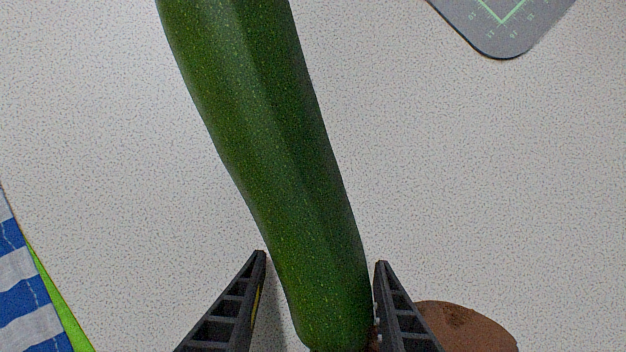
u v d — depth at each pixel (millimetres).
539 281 210
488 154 213
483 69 216
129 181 200
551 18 218
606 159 217
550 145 215
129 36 205
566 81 219
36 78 200
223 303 153
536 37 216
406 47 214
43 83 200
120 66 203
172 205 200
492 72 216
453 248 208
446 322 187
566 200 214
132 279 196
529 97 216
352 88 210
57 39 202
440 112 213
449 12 214
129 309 195
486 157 213
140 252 198
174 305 197
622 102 220
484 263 208
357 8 214
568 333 209
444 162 211
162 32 206
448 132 212
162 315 196
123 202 199
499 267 209
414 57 214
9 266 191
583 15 222
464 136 213
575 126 217
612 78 220
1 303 190
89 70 202
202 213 201
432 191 209
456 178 211
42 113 199
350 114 209
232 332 136
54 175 198
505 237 210
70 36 203
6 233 192
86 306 194
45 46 202
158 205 200
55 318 191
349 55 212
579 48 220
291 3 212
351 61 211
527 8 217
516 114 215
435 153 211
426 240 207
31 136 198
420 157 210
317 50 211
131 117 202
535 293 209
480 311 206
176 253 199
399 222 207
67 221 196
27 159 197
